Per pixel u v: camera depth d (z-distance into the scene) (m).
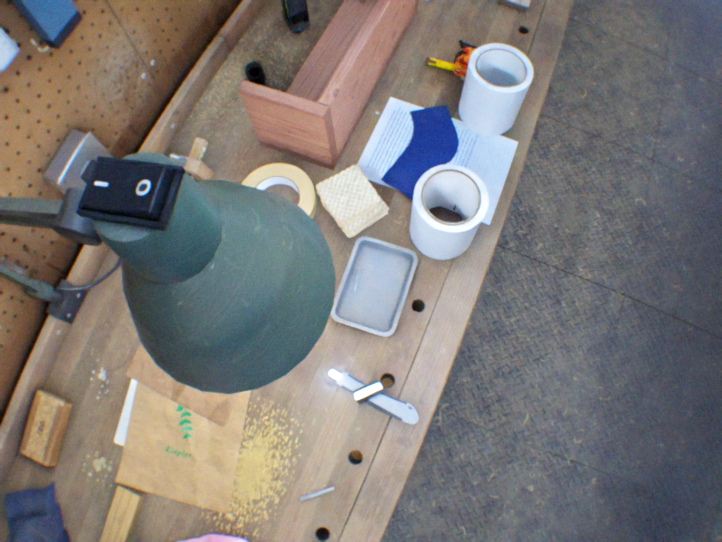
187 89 0.812
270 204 0.279
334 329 0.729
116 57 0.653
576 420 1.513
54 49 0.535
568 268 1.665
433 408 0.693
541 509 1.432
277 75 0.868
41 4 0.453
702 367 1.548
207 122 0.841
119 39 0.642
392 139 0.821
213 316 0.242
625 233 1.701
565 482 1.455
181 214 0.190
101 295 0.750
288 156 0.816
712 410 1.501
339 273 0.754
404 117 0.834
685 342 1.577
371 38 0.712
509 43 0.885
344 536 0.641
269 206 0.275
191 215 0.197
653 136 1.824
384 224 0.777
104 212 0.183
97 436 0.683
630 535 1.391
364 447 0.678
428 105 0.842
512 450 1.491
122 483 0.651
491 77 0.798
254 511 0.652
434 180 0.680
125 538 0.620
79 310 0.743
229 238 0.233
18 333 0.686
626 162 1.788
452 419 1.525
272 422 0.690
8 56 0.457
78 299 0.727
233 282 0.238
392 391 0.701
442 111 0.834
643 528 1.395
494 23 0.901
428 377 0.706
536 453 1.486
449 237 0.662
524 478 1.464
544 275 1.659
